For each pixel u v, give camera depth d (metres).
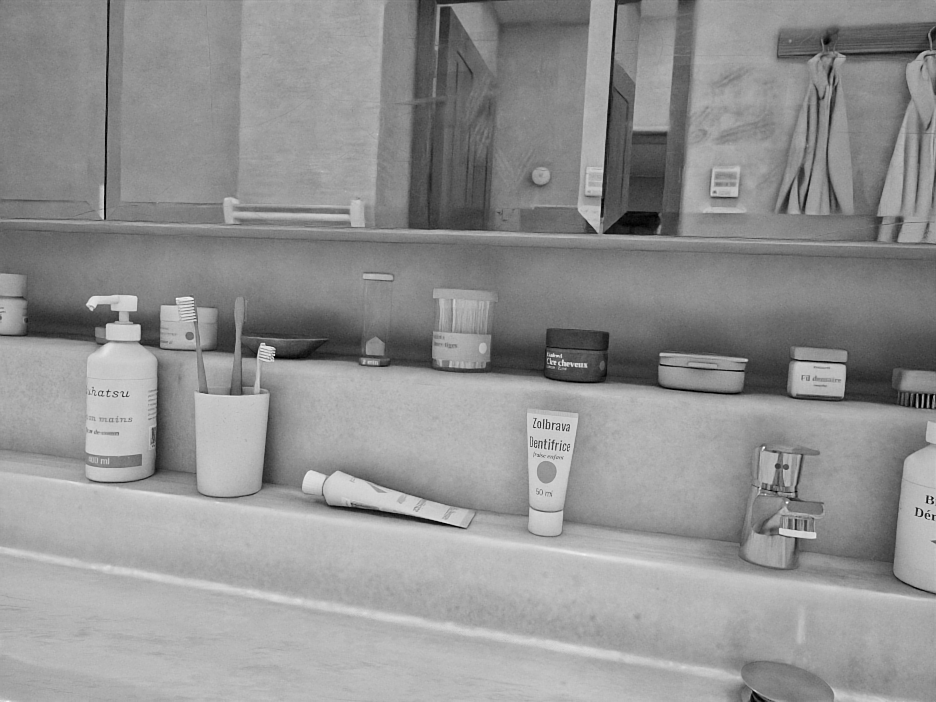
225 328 0.891
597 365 0.668
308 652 0.529
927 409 0.603
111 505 0.681
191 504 0.660
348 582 0.619
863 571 0.563
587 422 0.644
